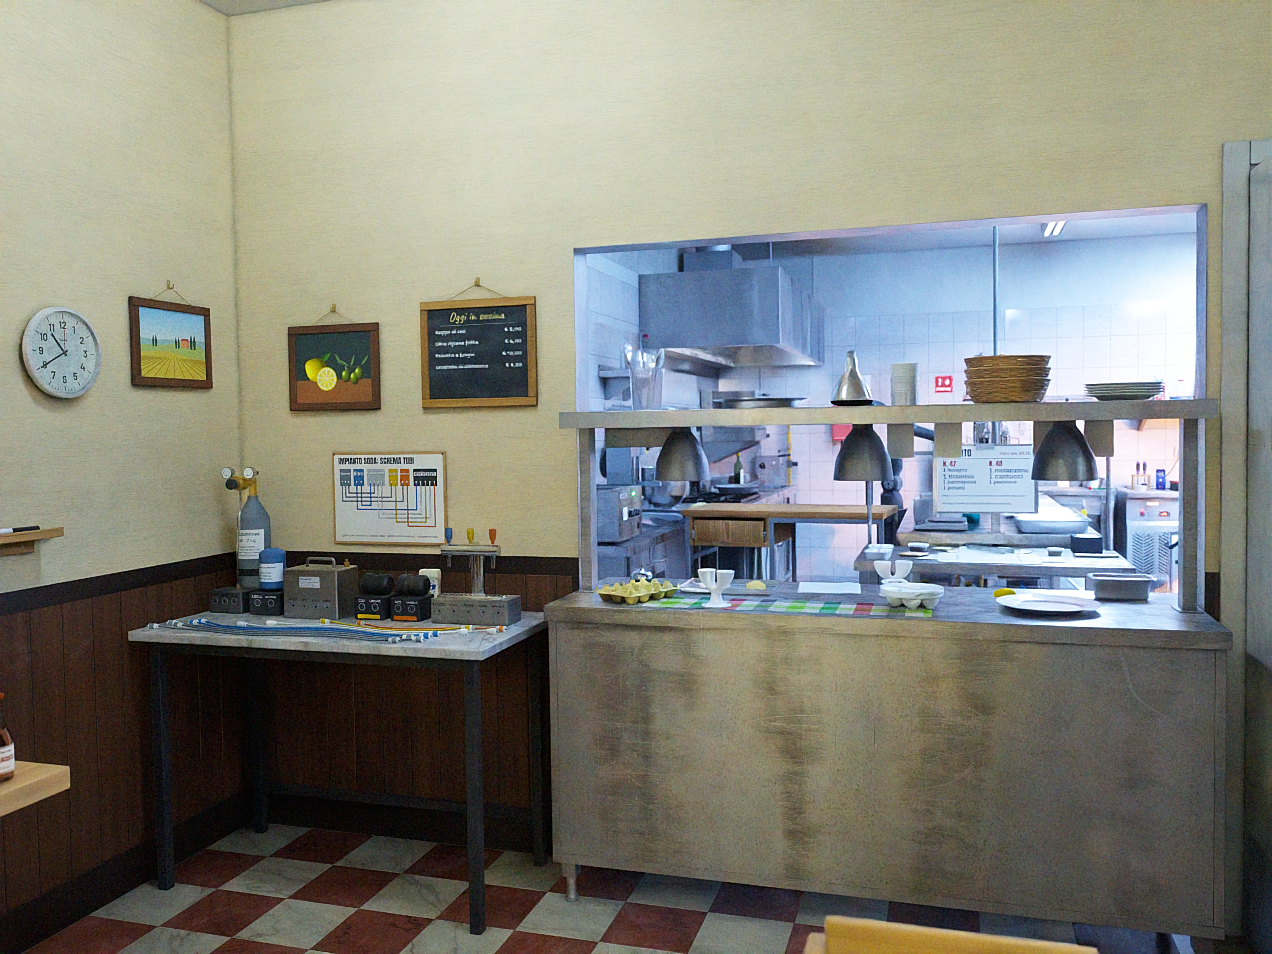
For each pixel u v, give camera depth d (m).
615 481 5.779
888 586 3.016
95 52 3.106
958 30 2.960
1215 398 2.631
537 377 3.387
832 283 9.044
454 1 3.417
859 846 2.814
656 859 2.988
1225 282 2.774
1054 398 8.524
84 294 3.063
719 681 2.910
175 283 3.424
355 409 3.574
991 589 3.214
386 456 3.555
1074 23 2.870
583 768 3.043
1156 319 8.304
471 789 2.895
